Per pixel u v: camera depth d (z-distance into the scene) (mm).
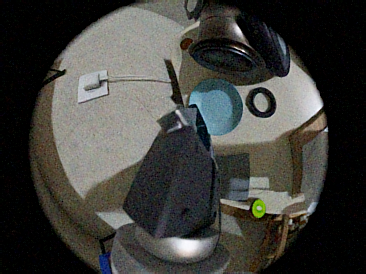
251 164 146
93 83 89
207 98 162
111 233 125
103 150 154
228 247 264
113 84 146
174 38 117
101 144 150
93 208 112
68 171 78
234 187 185
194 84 169
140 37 132
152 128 251
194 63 140
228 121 151
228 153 181
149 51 188
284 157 82
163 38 206
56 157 51
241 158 153
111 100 154
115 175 176
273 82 56
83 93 88
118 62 131
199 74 149
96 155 141
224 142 180
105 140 157
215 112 164
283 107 61
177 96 315
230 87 112
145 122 233
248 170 147
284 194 78
